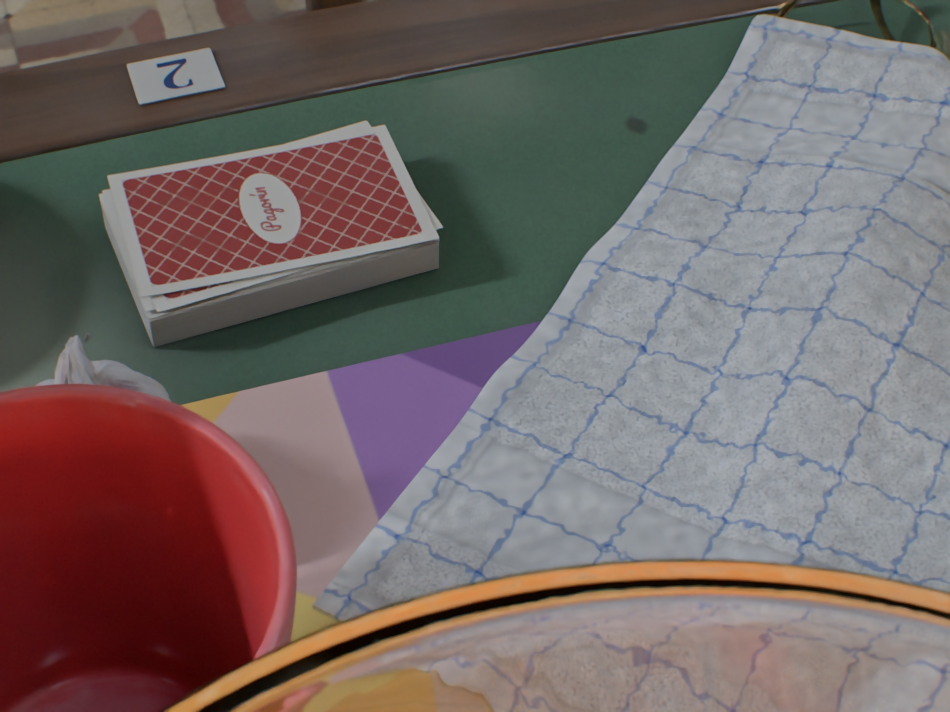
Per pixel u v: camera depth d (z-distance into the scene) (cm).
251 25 65.0
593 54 64.1
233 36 64.5
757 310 52.5
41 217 57.3
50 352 52.9
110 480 39.5
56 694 43.0
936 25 66.0
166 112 61.2
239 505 37.3
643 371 52.0
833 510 47.0
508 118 61.3
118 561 41.2
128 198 55.5
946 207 55.4
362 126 58.6
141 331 53.6
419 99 62.0
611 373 51.8
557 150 60.1
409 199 55.8
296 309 54.3
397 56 63.7
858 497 47.3
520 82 62.8
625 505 48.3
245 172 56.6
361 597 46.0
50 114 61.1
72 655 43.0
